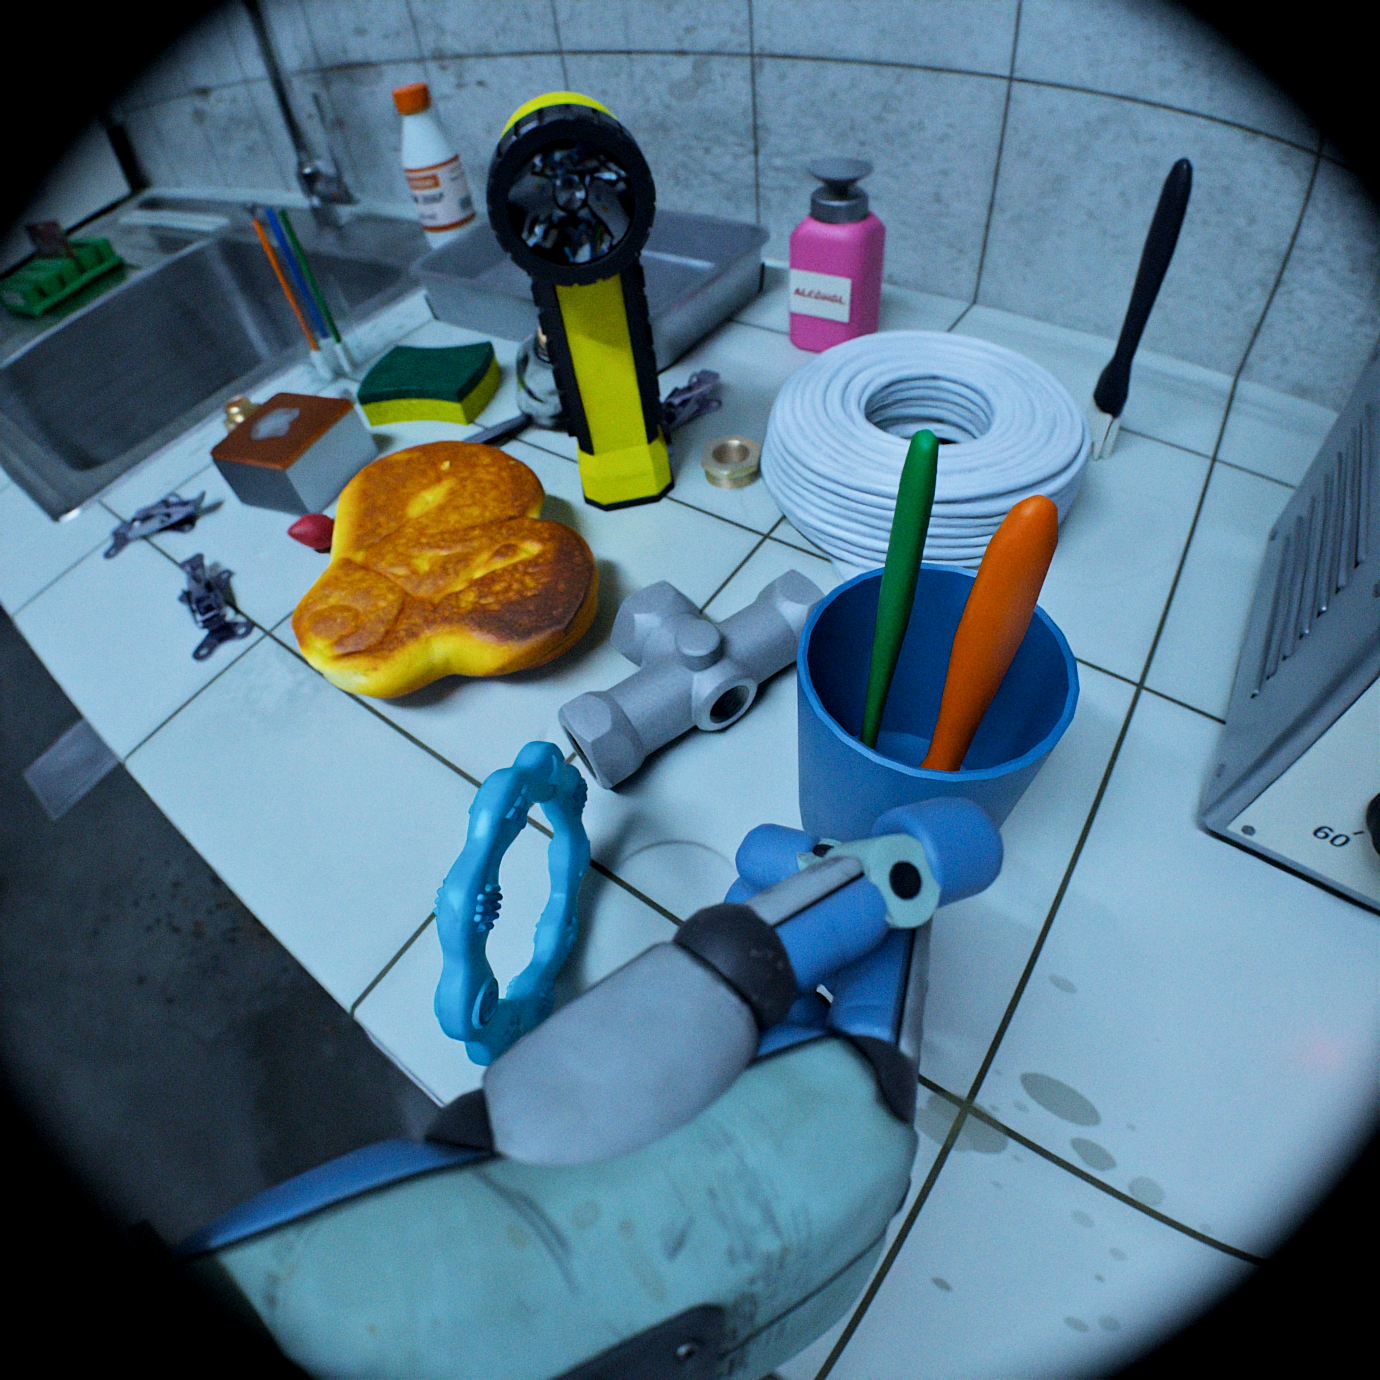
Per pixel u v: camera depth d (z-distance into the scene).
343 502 0.350
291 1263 0.058
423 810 0.307
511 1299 0.060
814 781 0.235
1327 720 0.194
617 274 0.319
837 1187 0.078
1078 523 0.382
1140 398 0.450
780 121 0.524
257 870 0.295
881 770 0.193
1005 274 0.513
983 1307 0.186
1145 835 0.272
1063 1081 0.223
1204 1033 0.226
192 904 1.176
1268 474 0.396
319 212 0.752
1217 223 0.405
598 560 0.394
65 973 1.104
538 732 0.327
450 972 0.182
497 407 0.501
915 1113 0.109
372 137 0.778
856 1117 0.083
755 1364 0.079
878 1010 0.100
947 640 0.255
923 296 0.553
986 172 0.469
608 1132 0.073
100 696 0.365
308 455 0.423
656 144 0.597
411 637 0.312
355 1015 0.257
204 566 0.407
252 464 0.416
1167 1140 0.207
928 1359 0.179
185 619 0.396
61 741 1.423
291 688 0.356
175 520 0.449
